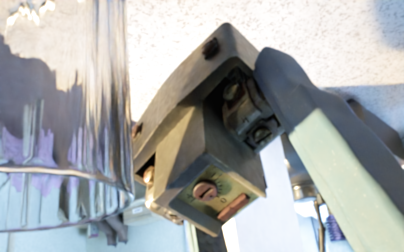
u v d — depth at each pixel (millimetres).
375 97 312
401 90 306
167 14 183
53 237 2690
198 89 142
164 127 153
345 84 281
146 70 226
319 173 88
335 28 214
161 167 145
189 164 126
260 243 236
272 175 278
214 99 154
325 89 284
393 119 367
